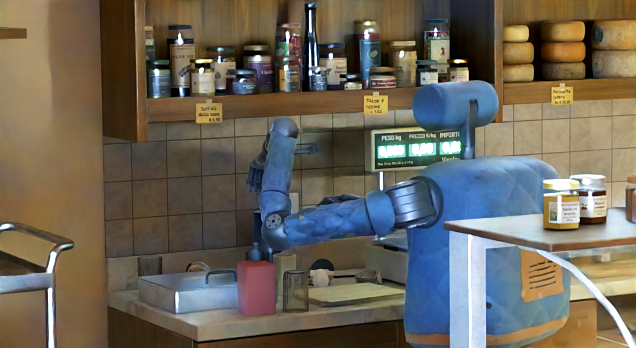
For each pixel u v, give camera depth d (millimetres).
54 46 4921
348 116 5345
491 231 3194
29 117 4906
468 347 3289
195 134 5125
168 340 4684
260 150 5222
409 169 5234
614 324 5847
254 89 4966
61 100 4943
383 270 5138
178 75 4989
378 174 5211
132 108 4804
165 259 5099
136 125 4787
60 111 4945
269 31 5199
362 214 4317
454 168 4375
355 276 5113
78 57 4955
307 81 5148
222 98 4887
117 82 4885
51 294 4413
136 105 4779
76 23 4944
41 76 4912
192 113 4850
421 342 4428
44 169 4938
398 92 5135
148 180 5071
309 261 5310
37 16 4893
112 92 4921
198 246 5158
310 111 5012
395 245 5092
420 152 5243
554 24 5482
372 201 4308
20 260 4634
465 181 4324
